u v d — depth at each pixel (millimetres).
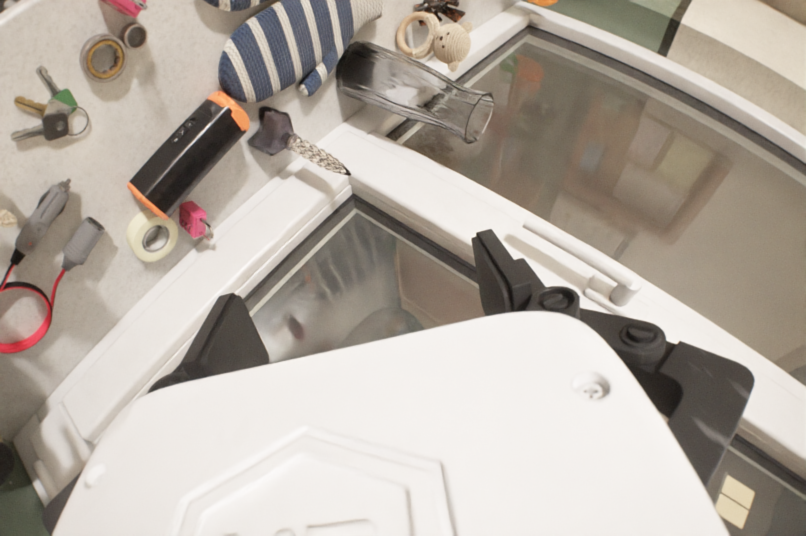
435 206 464
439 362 64
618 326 89
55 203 278
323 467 51
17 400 329
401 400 58
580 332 63
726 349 361
